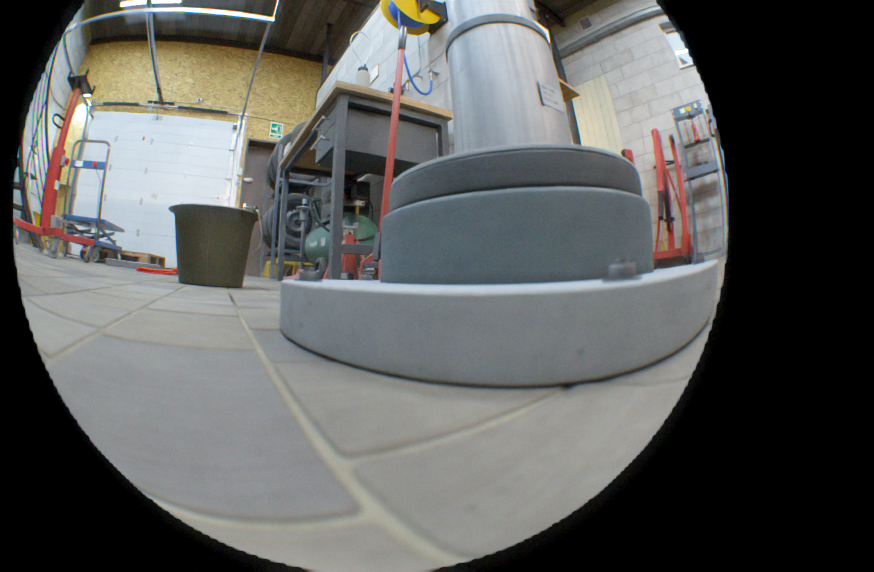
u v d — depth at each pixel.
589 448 0.061
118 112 3.984
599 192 0.231
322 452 0.085
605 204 0.229
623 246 0.224
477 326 0.147
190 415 0.091
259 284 1.427
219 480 0.055
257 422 0.098
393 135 1.142
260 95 5.117
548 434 0.081
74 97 1.293
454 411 0.115
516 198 0.247
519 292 0.141
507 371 0.136
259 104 5.091
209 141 4.619
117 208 3.876
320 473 0.069
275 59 5.307
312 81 5.546
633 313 0.119
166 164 4.294
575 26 3.659
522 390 0.130
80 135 3.669
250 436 0.086
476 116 0.378
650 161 2.792
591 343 0.123
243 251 1.018
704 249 1.949
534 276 0.232
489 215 0.256
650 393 0.078
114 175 3.899
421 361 0.158
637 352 0.114
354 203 1.890
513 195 0.248
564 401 0.106
